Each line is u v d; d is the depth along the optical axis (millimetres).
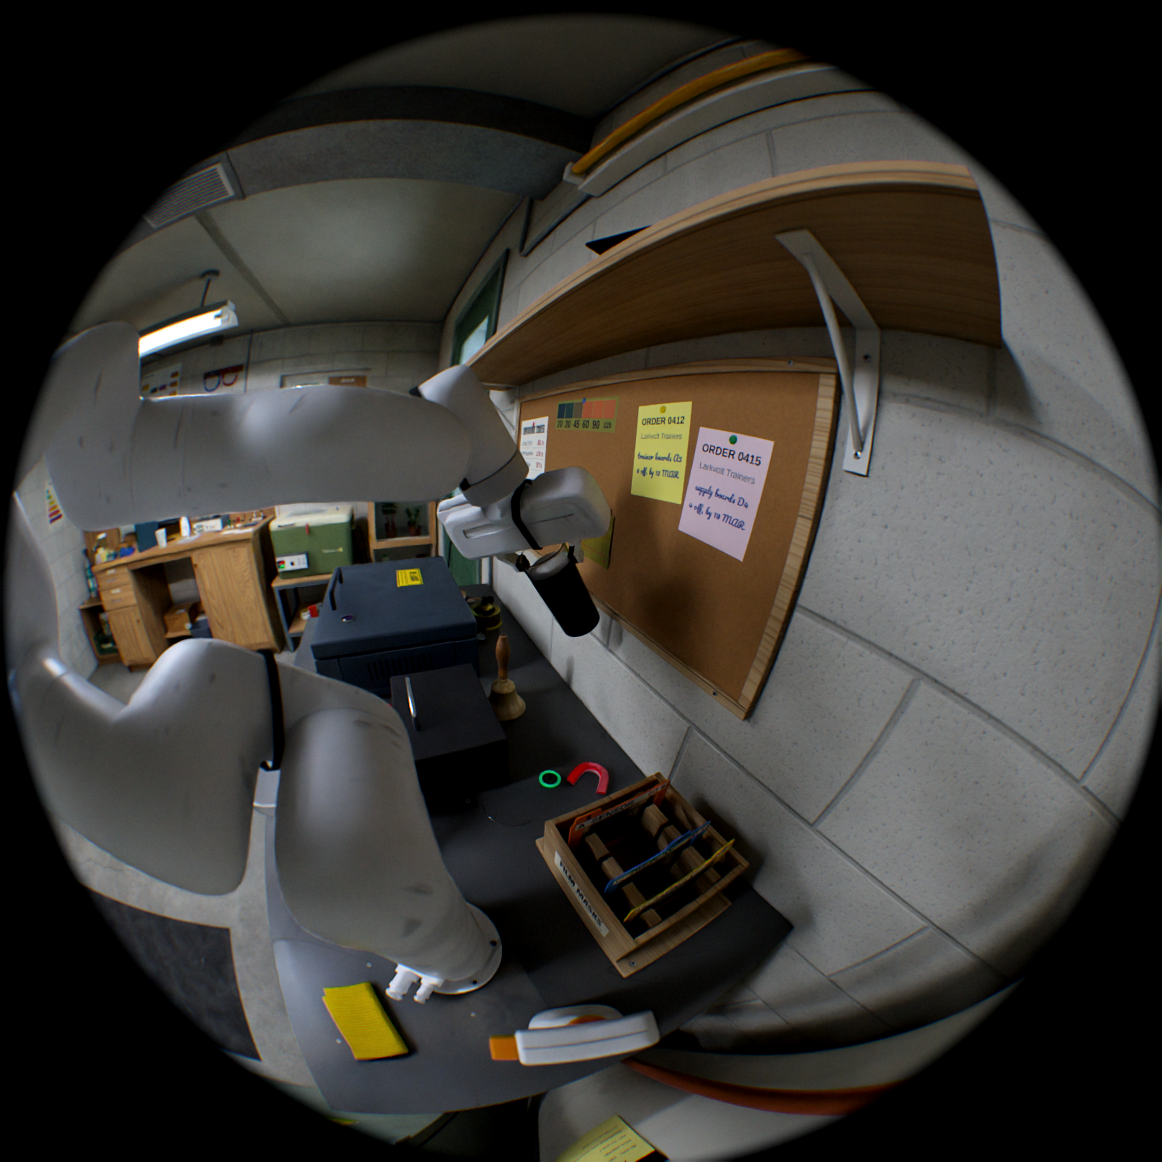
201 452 110
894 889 168
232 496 141
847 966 174
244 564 1500
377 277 1132
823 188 56
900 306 118
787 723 303
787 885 284
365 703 192
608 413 478
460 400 260
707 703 399
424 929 105
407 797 153
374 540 2026
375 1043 86
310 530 1728
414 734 412
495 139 289
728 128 140
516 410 804
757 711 336
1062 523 72
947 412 140
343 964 167
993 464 118
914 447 172
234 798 89
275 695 151
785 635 303
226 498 139
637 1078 166
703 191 234
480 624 885
